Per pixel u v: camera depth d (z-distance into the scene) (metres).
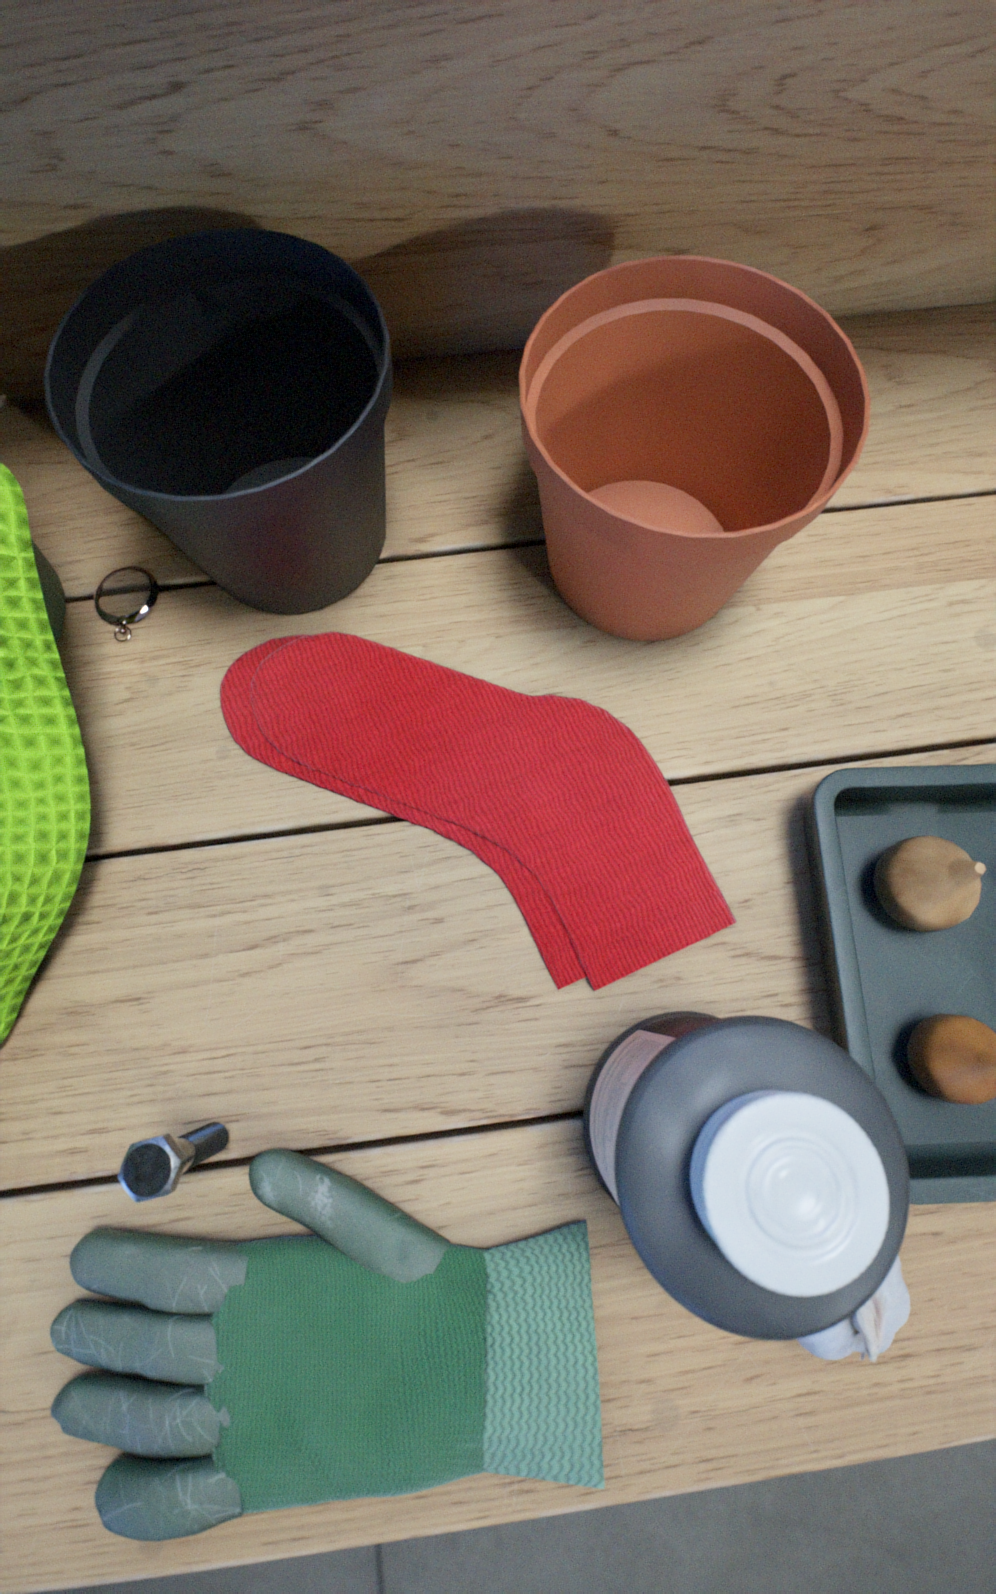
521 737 0.364
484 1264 0.296
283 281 0.325
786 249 0.398
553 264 0.390
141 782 0.364
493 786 0.357
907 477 0.414
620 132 0.332
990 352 0.440
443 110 0.315
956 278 0.430
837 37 0.307
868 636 0.386
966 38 0.313
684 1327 0.298
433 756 0.361
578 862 0.346
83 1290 0.302
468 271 0.387
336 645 0.378
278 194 0.338
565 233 0.374
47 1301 0.301
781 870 0.351
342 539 0.339
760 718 0.373
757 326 0.317
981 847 0.351
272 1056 0.328
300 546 0.324
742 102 0.326
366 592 0.394
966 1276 0.302
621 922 0.338
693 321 0.324
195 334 0.339
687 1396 0.291
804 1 0.294
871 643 0.385
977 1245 0.306
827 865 0.317
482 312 0.412
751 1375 0.293
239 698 0.373
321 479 0.284
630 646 0.384
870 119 0.340
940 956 0.336
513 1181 0.313
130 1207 0.311
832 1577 0.978
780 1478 1.010
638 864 0.346
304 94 0.302
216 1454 0.270
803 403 0.318
